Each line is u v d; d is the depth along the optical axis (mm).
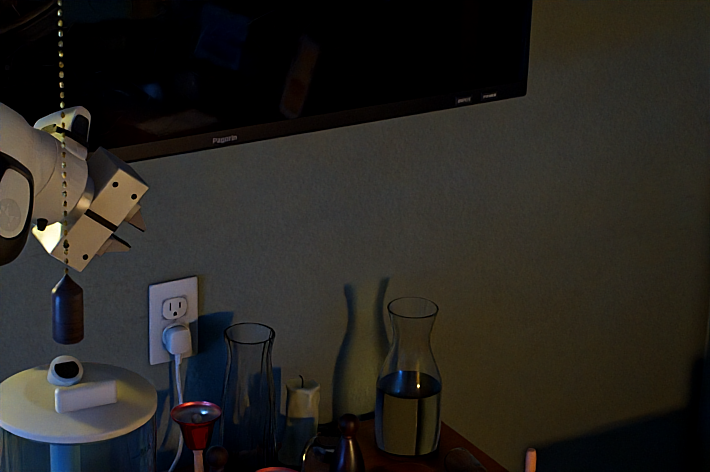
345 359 2891
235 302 2759
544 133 2935
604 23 2922
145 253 2659
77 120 2158
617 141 3013
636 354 3185
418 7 2616
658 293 3164
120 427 2254
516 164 2929
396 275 2886
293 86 2560
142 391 2327
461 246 2929
